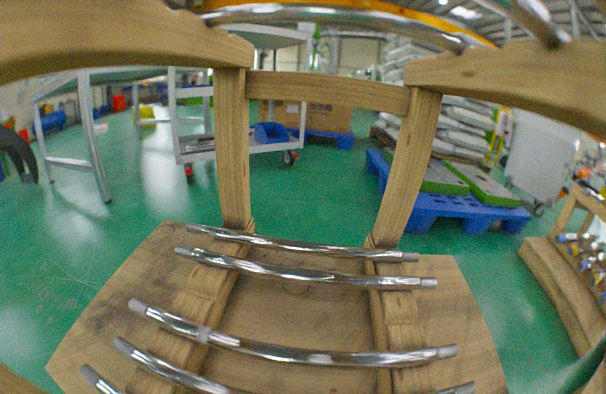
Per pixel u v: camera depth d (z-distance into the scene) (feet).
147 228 2.409
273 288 1.491
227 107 1.277
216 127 1.350
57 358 0.463
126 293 1.192
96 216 2.419
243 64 1.113
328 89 1.235
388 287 1.214
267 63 72.320
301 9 0.590
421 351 0.750
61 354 0.510
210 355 0.953
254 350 0.804
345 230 2.749
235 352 0.803
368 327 1.195
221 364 0.914
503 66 0.344
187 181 3.470
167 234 1.892
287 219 2.903
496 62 0.370
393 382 0.687
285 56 70.329
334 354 0.800
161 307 1.180
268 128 4.813
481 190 2.746
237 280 1.526
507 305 1.360
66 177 3.456
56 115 9.961
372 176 4.504
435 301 1.326
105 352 0.721
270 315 1.277
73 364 0.511
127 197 3.017
